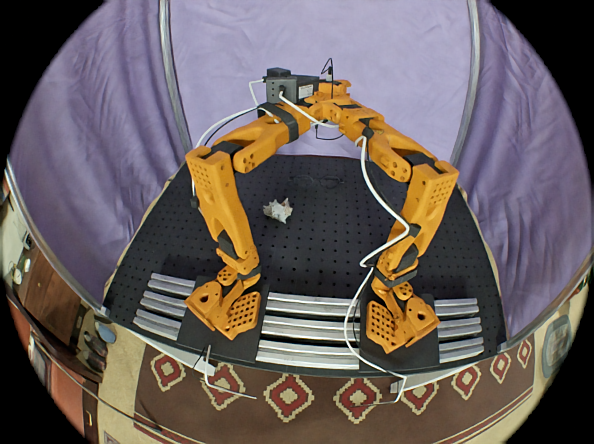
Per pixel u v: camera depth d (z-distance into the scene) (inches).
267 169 27.33
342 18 16.26
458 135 22.63
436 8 11.67
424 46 16.37
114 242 18.32
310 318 15.47
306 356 12.81
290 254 19.28
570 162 5.06
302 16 16.63
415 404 30.17
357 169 26.99
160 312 15.26
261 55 20.17
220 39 18.77
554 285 7.50
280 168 27.37
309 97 12.57
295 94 11.65
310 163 28.00
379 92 21.75
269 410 31.97
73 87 8.20
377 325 13.03
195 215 22.64
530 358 26.56
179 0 13.44
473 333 12.62
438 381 32.38
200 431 27.67
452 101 20.10
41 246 7.99
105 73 11.75
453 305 14.22
